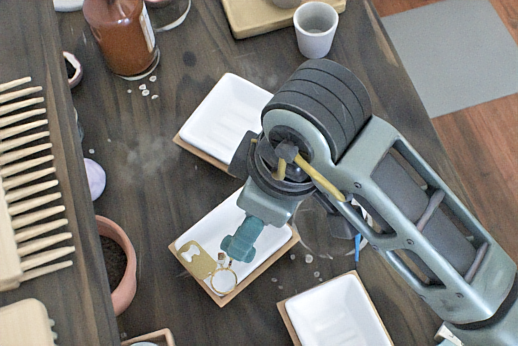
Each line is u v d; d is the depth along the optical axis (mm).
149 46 881
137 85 901
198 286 767
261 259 728
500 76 1954
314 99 454
